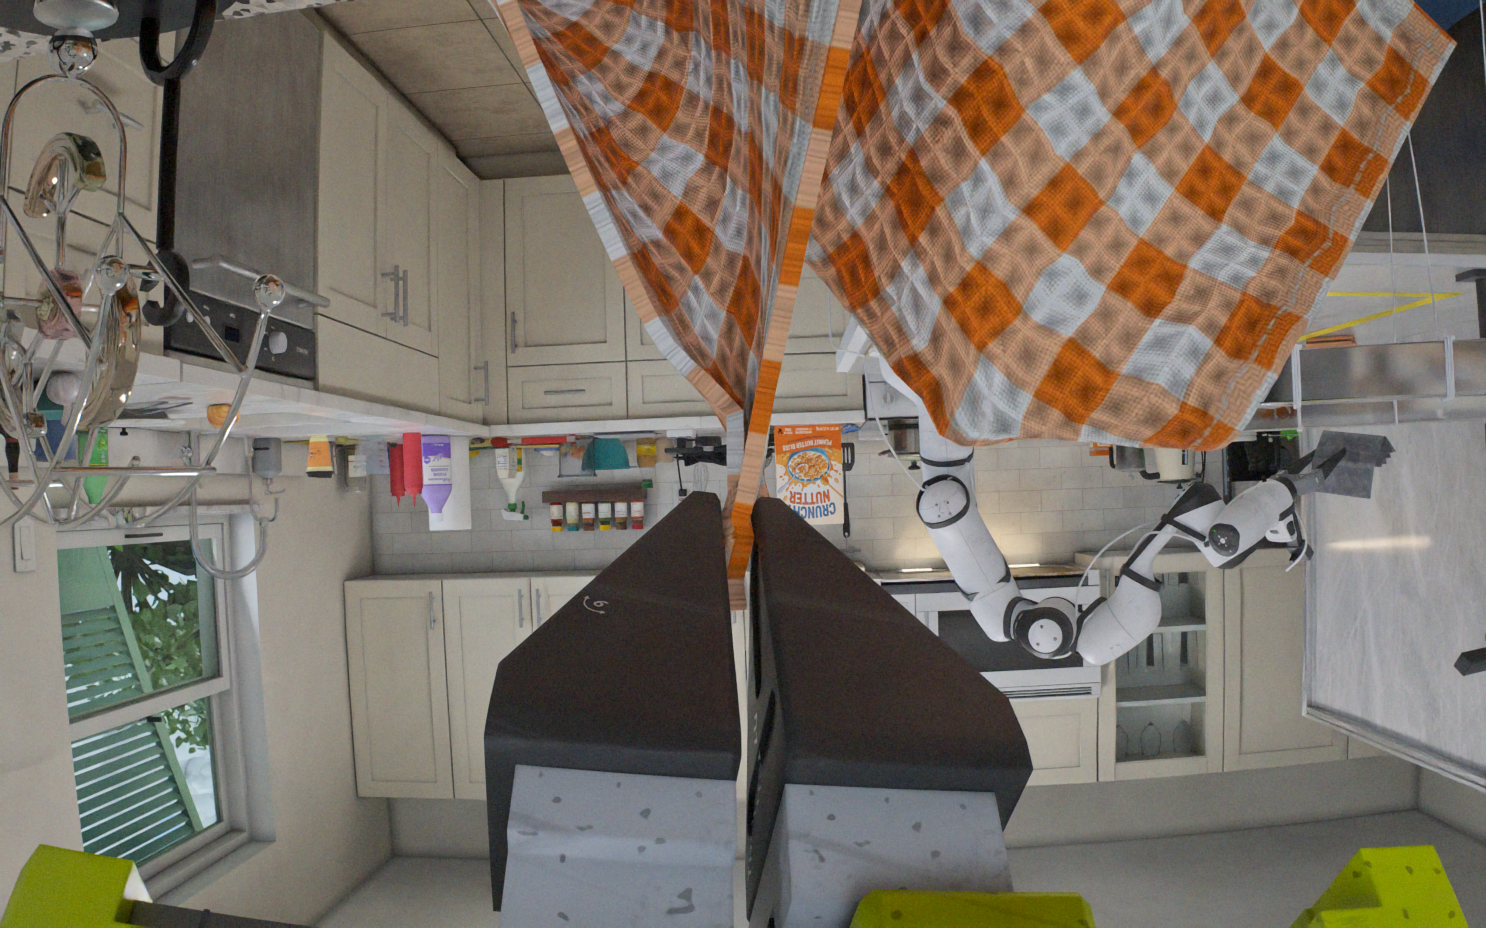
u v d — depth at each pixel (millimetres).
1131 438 186
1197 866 3762
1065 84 169
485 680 3953
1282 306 175
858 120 194
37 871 113
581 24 215
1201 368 177
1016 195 178
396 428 3150
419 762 3963
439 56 2840
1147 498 4149
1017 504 4173
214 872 2960
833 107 143
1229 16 174
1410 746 2454
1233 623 3822
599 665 128
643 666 129
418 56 2828
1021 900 106
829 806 119
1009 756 121
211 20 336
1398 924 112
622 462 3905
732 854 114
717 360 190
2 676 2071
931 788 122
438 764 3952
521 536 4259
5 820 2027
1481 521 2180
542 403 3663
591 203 173
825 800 119
